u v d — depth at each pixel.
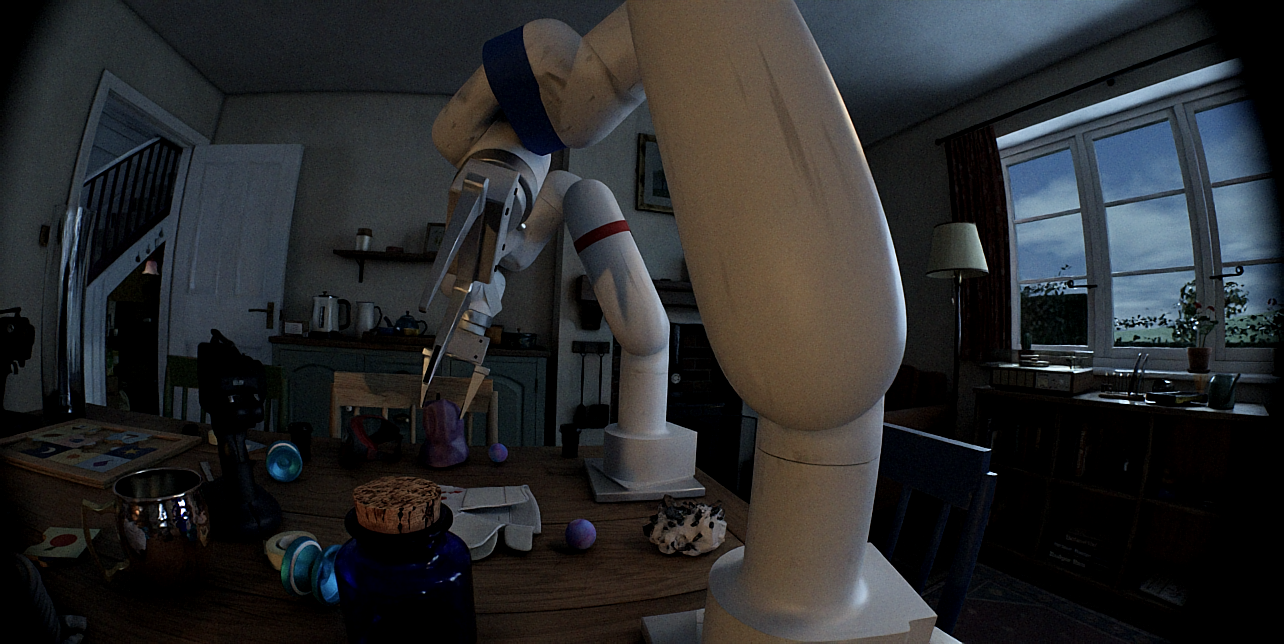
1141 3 0.724
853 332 0.122
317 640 0.220
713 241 0.145
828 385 0.127
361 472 0.579
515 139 0.361
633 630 0.296
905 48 1.579
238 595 0.234
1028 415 1.376
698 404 2.214
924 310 2.248
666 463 0.624
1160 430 0.831
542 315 2.453
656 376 0.644
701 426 2.416
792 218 0.128
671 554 0.431
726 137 0.140
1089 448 1.049
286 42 1.560
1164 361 0.972
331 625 0.241
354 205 2.159
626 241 0.563
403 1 1.455
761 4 0.139
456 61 1.972
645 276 0.561
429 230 2.170
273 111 1.997
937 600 1.112
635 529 0.493
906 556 1.473
